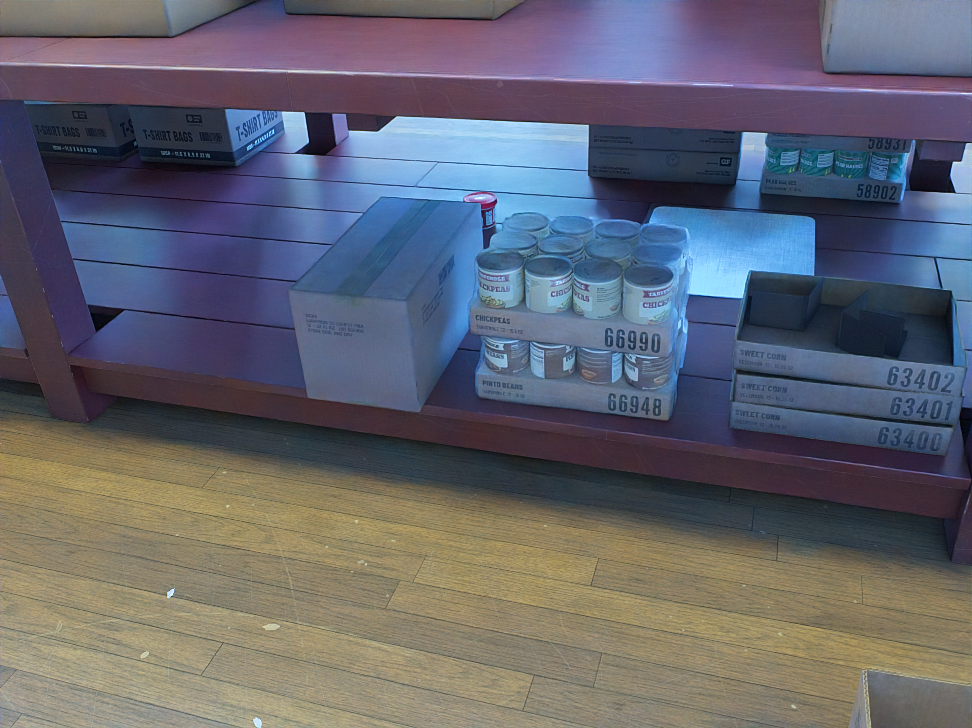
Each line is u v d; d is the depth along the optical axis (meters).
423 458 1.640
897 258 1.861
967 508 1.306
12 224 1.569
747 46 0.948
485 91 0.909
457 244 1.576
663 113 0.868
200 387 1.676
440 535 1.468
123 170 2.557
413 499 1.547
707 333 1.648
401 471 1.612
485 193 2.105
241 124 2.524
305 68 0.962
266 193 2.349
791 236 1.967
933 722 1.021
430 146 2.595
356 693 1.217
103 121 2.561
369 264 1.489
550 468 1.598
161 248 2.088
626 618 1.303
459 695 1.206
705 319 1.691
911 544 1.398
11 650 1.308
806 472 1.385
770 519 1.461
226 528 1.508
